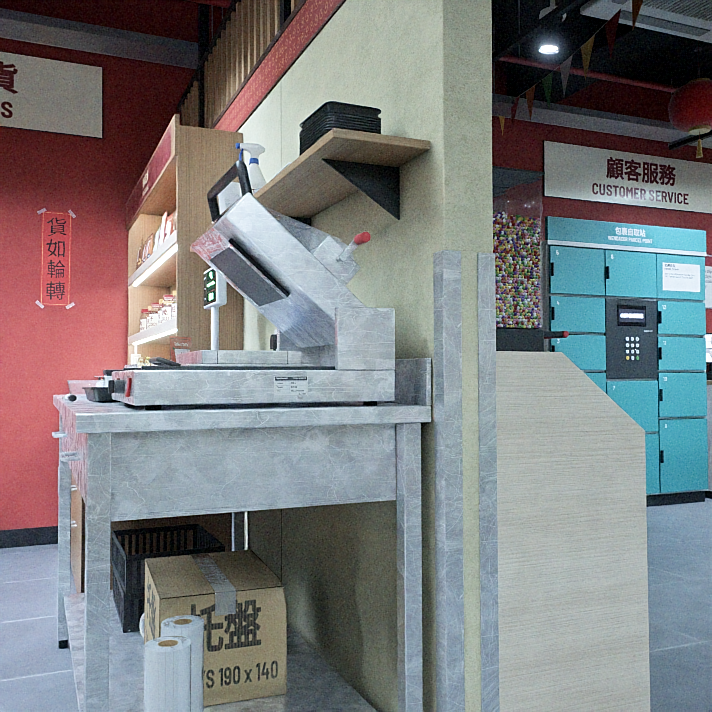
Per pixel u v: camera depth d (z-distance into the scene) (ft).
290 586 8.019
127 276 14.725
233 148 9.902
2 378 13.822
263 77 9.092
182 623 5.359
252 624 5.891
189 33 15.324
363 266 6.305
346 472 5.109
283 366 5.039
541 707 5.913
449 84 5.121
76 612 8.072
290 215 7.360
